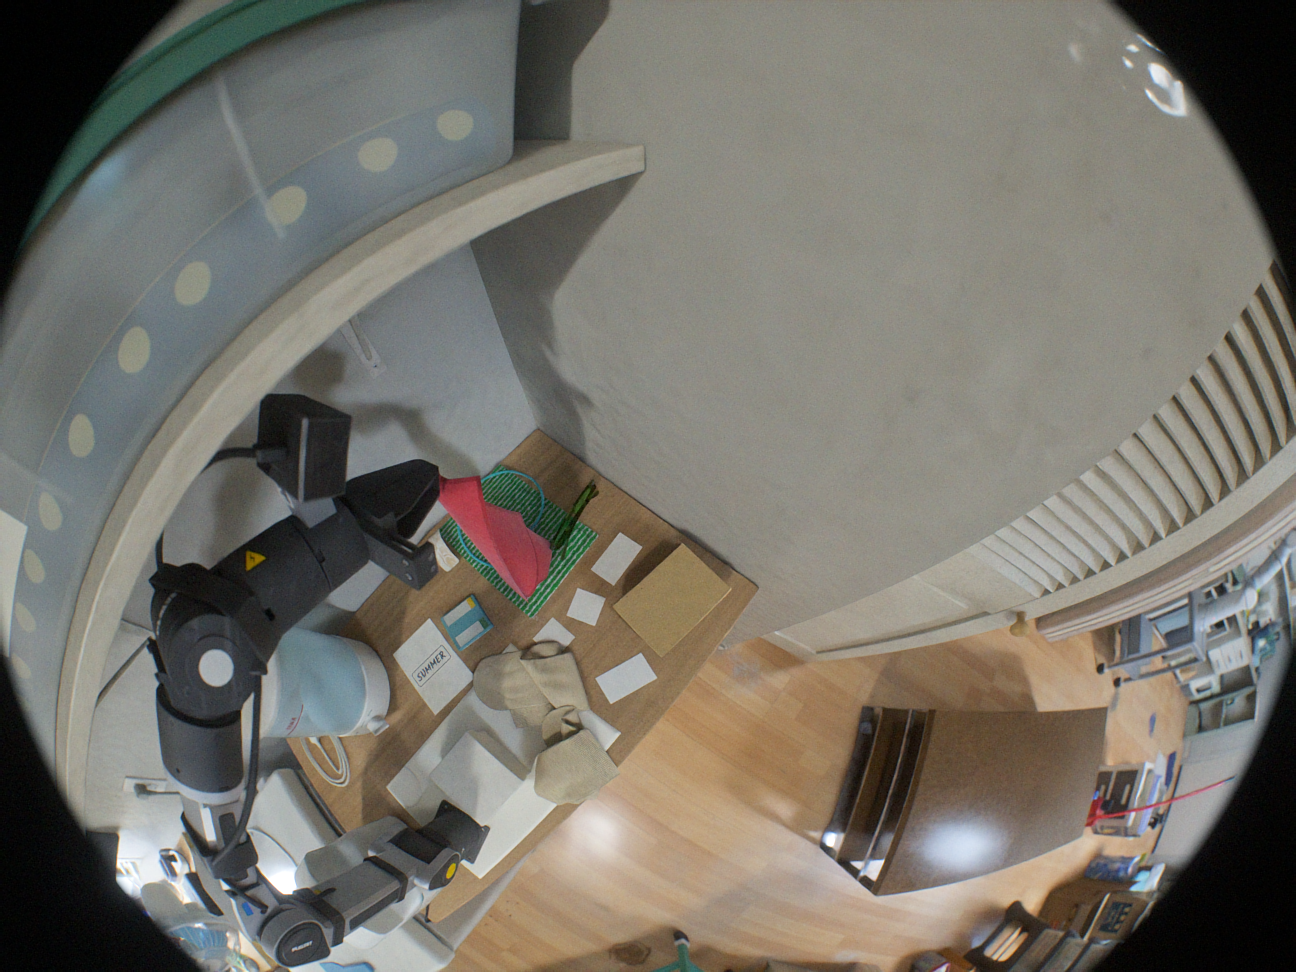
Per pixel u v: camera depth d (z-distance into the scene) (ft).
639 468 1.795
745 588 1.868
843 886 2.259
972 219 0.321
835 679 3.774
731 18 0.268
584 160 0.498
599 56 0.421
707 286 0.779
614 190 0.706
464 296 1.400
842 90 0.296
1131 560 0.543
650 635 1.607
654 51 0.376
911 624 1.870
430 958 0.544
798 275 0.615
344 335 1.026
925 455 0.687
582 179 0.525
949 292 0.432
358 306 0.371
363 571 1.697
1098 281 0.213
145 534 0.181
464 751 1.266
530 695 1.579
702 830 2.923
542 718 1.529
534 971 1.594
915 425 0.660
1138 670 2.102
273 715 0.738
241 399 0.281
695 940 2.019
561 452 2.298
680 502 1.769
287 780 1.029
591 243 0.889
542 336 1.458
